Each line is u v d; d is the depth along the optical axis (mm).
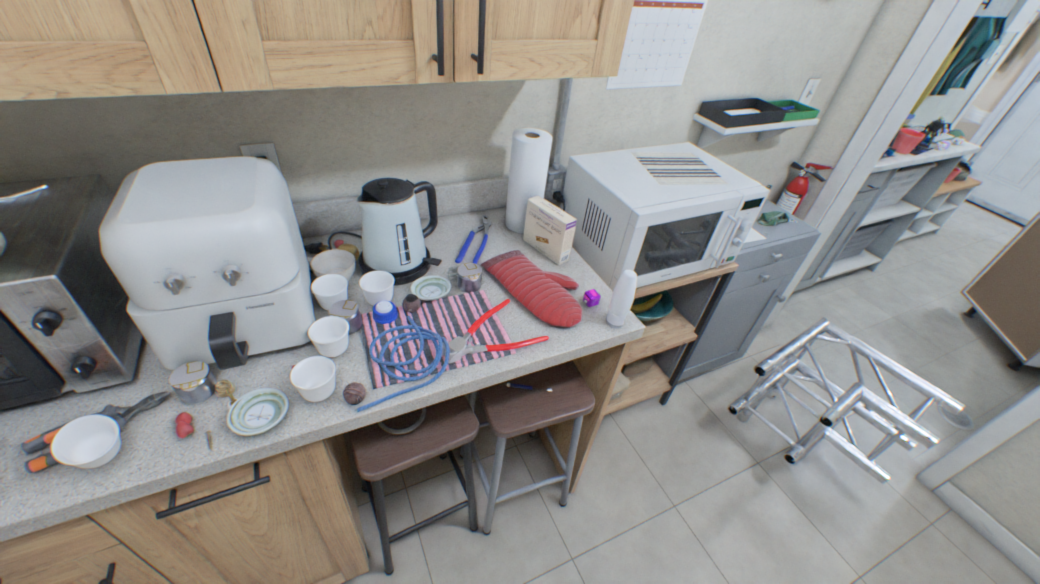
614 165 1339
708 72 1473
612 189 1216
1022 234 2443
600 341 1015
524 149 1159
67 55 588
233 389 825
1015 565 1607
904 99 1654
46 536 708
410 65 774
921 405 1604
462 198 1347
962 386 2266
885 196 2566
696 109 1553
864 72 1713
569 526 1572
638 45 1299
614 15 874
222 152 1017
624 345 1127
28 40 570
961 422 2087
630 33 1264
